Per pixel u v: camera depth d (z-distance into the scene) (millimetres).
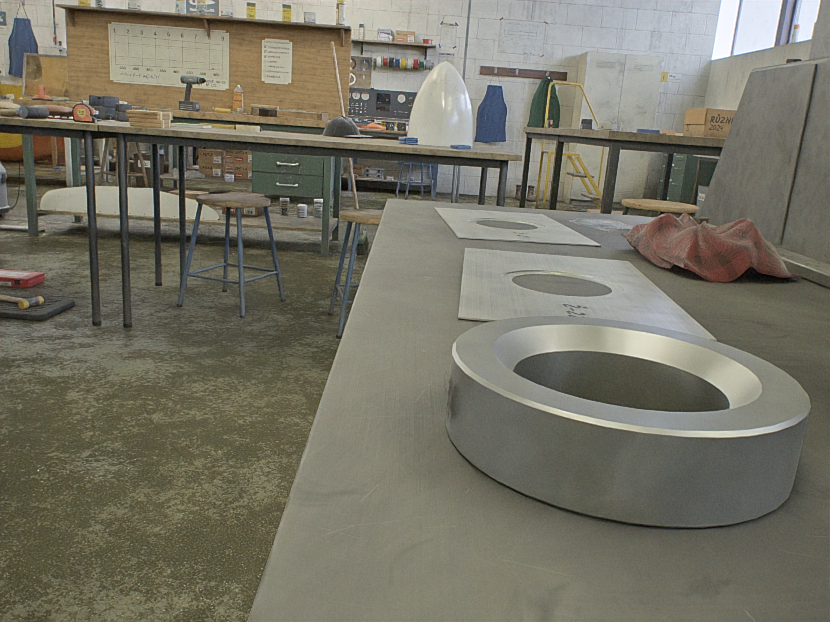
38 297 3006
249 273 4024
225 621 1277
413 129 3117
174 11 9060
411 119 3140
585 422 166
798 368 299
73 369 2410
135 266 3991
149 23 4972
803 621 138
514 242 580
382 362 269
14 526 1511
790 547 164
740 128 675
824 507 183
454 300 373
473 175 9607
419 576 144
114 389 2268
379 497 173
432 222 663
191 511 1616
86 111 2737
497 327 235
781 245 588
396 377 254
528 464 175
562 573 148
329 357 2717
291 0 9035
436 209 753
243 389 2344
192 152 9507
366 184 9629
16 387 2228
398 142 3028
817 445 222
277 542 152
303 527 158
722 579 150
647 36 9171
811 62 562
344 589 138
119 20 4965
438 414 225
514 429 177
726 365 218
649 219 820
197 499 1667
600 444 165
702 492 166
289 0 9035
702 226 496
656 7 9083
